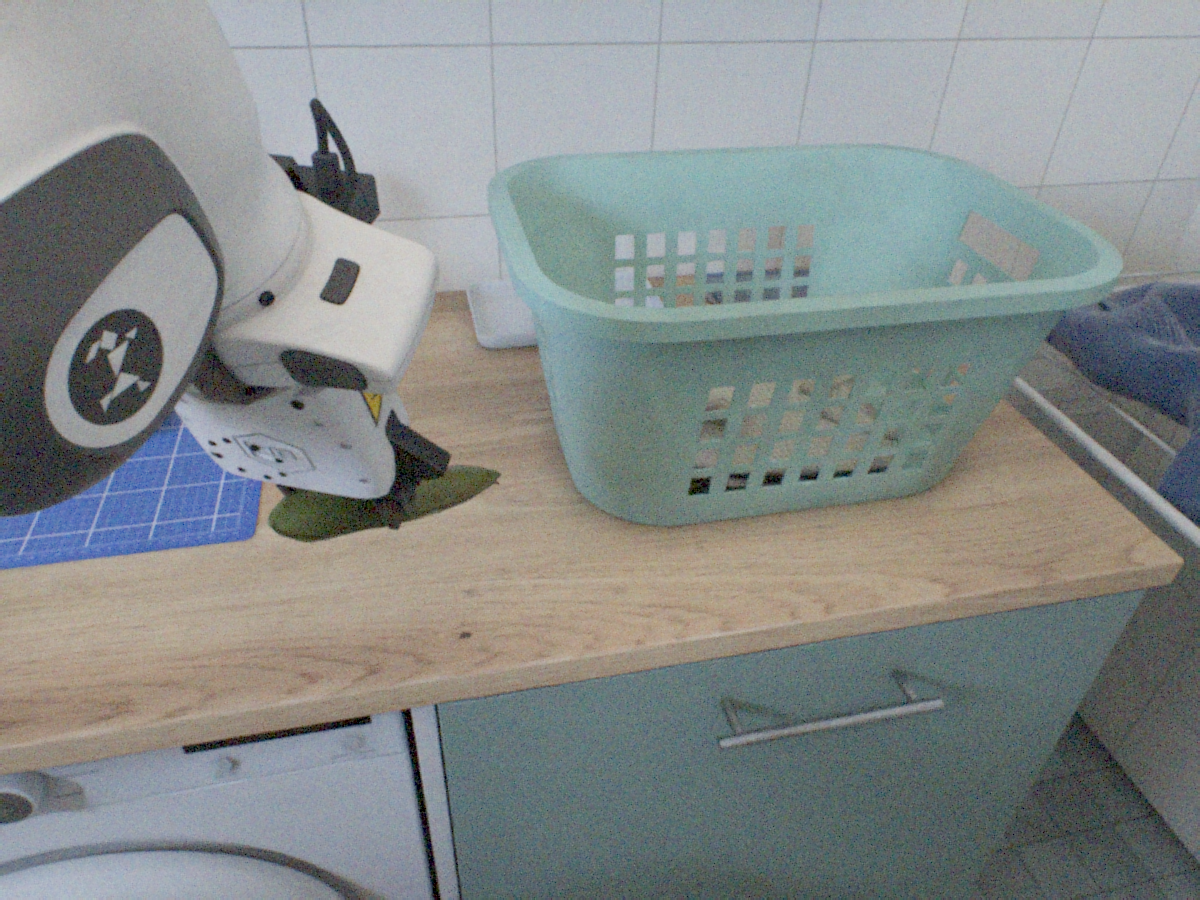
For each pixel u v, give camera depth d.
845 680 0.738
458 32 0.950
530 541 0.736
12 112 0.205
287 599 0.672
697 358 0.614
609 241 0.875
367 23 0.925
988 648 0.759
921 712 0.712
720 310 0.577
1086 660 0.810
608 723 0.697
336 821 0.801
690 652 0.662
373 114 0.981
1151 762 1.531
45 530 0.725
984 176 0.829
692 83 1.042
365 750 0.743
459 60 0.968
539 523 0.756
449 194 1.055
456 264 1.111
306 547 0.721
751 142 1.103
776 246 1.202
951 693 0.790
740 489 0.798
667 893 0.899
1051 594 0.727
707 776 0.779
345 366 0.319
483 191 1.062
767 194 0.891
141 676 0.608
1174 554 0.749
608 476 0.723
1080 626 0.772
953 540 0.755
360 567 0.704
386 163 1.016
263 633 0.644
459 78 0.979
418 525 0.748
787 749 0.783
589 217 0.859
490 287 1.107
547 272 0.852
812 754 0.798
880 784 0.863
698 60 1.027
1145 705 1.530
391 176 1.026
